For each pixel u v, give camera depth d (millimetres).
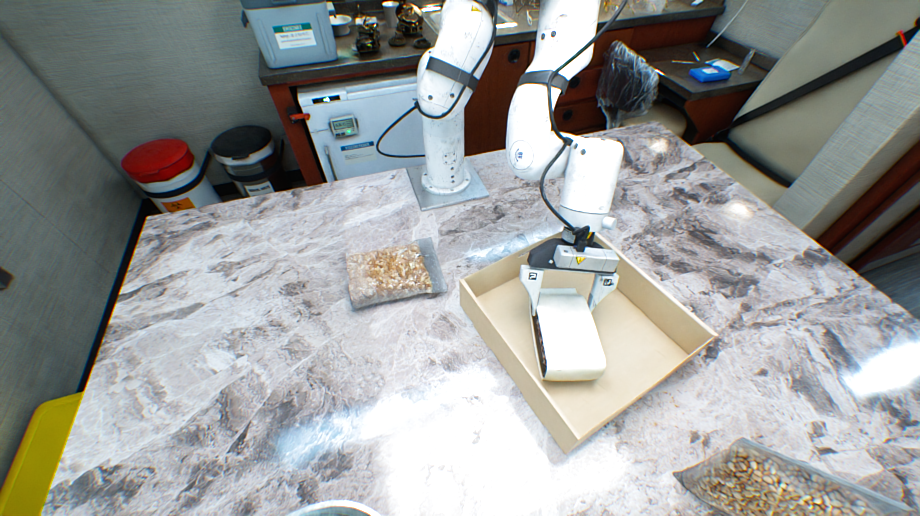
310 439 556
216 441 554
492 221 872
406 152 1811
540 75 511
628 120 1927
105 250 1766
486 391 605
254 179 1963
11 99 1477
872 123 1054
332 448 548
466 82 645
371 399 596
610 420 575
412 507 500
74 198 1663
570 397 592
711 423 573
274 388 607
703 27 2046
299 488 515
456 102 658
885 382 616
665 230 853
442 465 534
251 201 917
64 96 1721
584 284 742
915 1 1239
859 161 1102
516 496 509
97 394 600
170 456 541
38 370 1297
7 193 1356
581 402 587
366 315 700
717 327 685
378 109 1612
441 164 866
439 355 647
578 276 755
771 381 617
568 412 577
